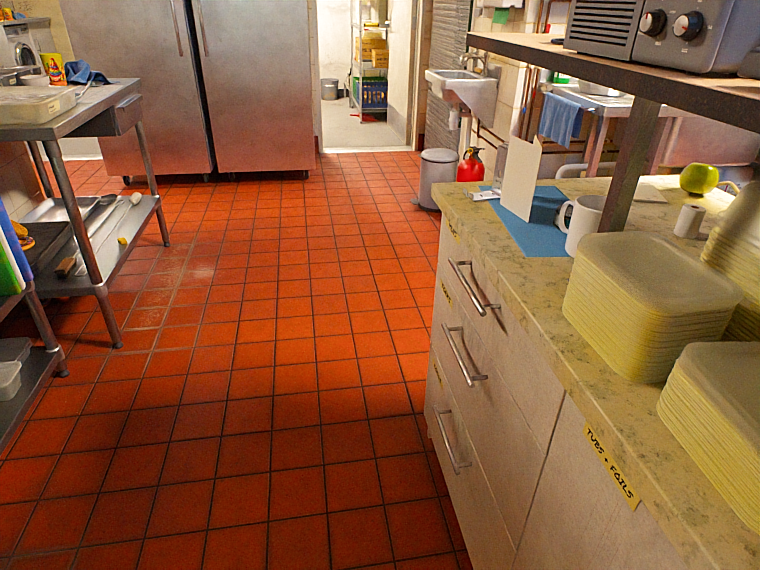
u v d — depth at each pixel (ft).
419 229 9.680
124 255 6.487
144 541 4.073
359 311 7.136
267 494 4.489
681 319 1.667
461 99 8.888
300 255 8.597
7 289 4.677
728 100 1.318
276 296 7.431
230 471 4.693
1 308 4.564
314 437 5.083
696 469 1.485
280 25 9.857
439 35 11.939
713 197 3.608
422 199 10.465
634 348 1.772
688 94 1.454
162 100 10.197
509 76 8.411
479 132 10.010
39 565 3.866
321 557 3.996
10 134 4.646
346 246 8.948
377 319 6.962
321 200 10.903
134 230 7.065
